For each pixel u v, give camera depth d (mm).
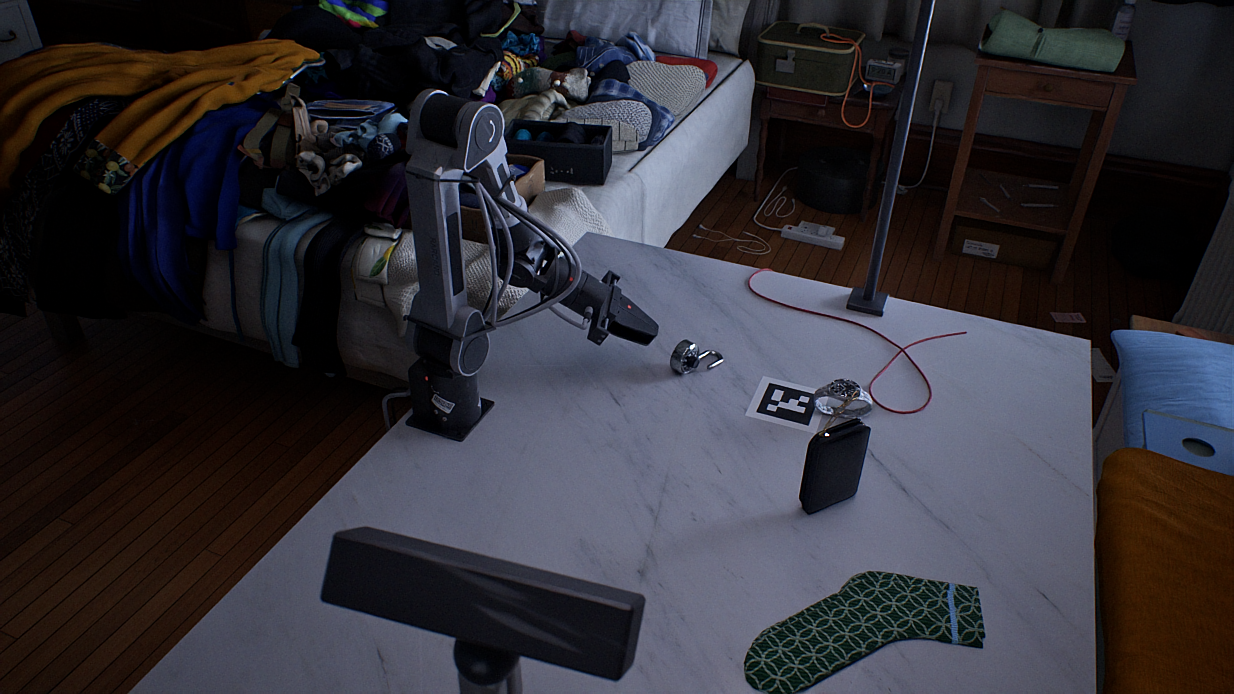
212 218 2163
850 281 3216
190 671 901
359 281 2062
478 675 359
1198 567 1071
